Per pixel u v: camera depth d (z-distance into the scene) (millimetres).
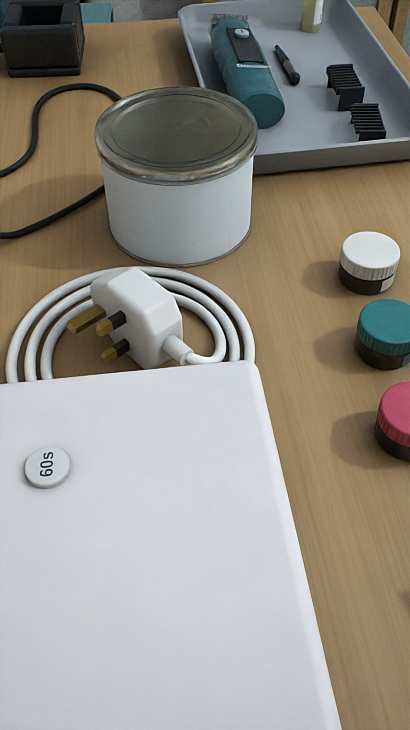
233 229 452
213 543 223
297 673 196
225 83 572
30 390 265
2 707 191
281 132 553
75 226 485
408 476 348
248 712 190
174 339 372
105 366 399
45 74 626
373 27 689
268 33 672
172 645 202
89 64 644
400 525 330
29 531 226
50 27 600
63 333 416
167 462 243
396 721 274
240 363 273
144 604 210
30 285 445
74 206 490
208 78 612
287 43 657
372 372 394
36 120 571
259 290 439
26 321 415
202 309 419
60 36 601
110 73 632
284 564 218
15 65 618
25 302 435
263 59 567
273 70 622
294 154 504
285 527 227
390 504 338
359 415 374
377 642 295
